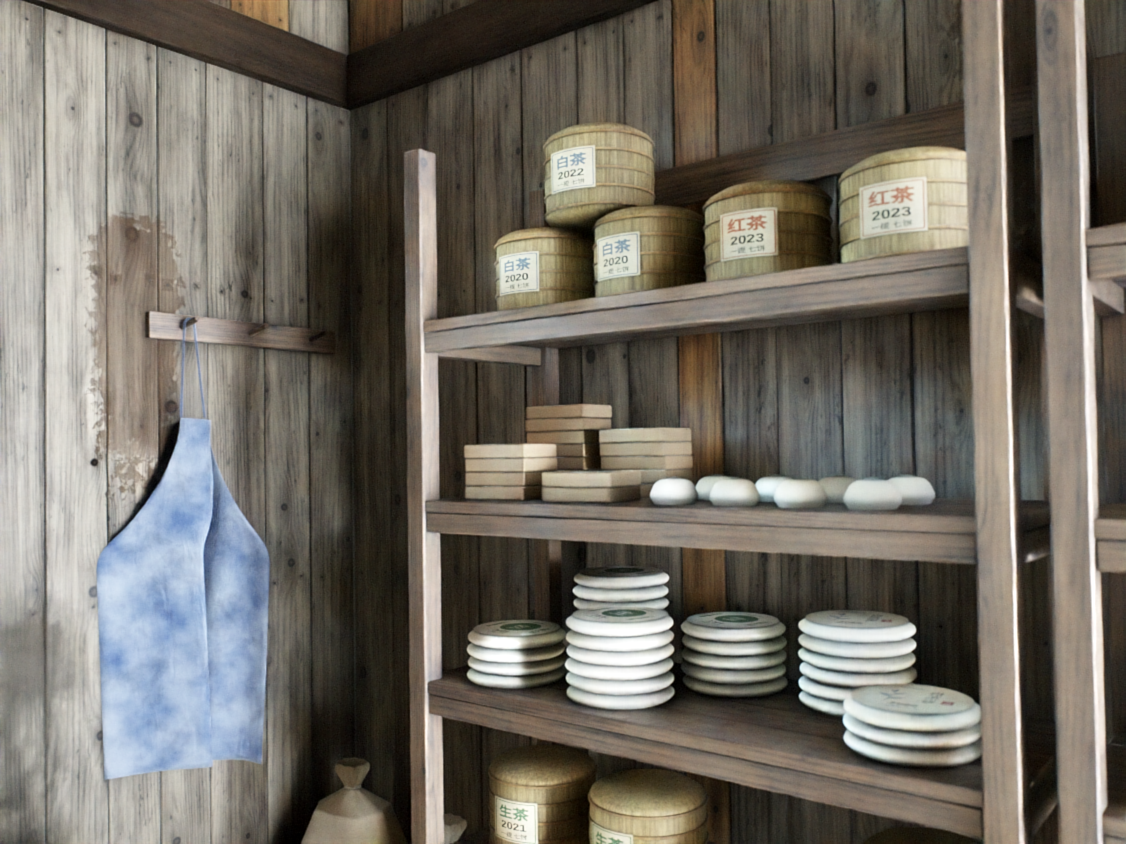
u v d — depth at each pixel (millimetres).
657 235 1650
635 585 1801
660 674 1620
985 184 1189
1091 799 1110
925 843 1437
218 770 2289
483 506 1717
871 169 1385
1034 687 1563
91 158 2091
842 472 1768
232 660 2196
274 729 2413
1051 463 1140
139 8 2154
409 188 1839
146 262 2181
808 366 1811
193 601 2126
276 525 2434
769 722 1502
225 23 2323
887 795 1263
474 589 2343
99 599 2076
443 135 2425
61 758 2008
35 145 2000
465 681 1802
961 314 1639
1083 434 1119
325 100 2575
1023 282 1237
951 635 1644
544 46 2222
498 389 2300
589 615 1662
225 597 2196
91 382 2078
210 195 2314
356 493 2620
